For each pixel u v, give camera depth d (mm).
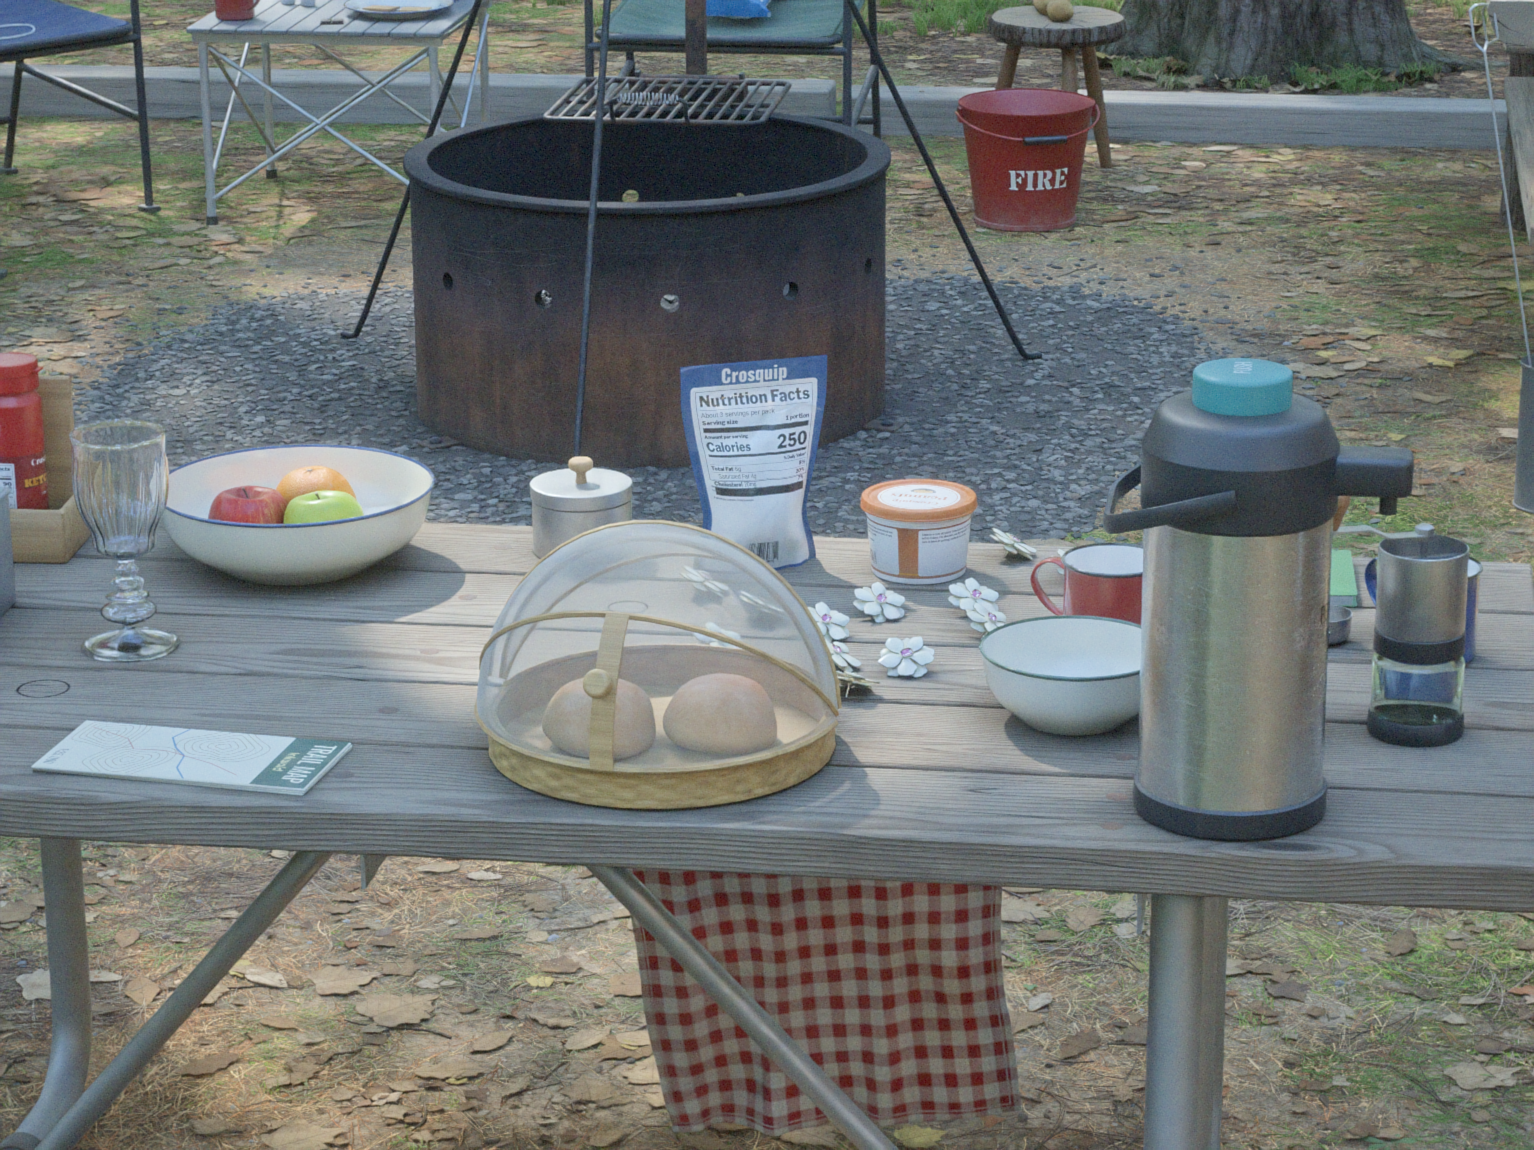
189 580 3456
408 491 3553
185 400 6830
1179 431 2780
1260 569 2781
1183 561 2797
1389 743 3039
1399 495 2797
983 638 3098
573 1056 4255
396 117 9159
